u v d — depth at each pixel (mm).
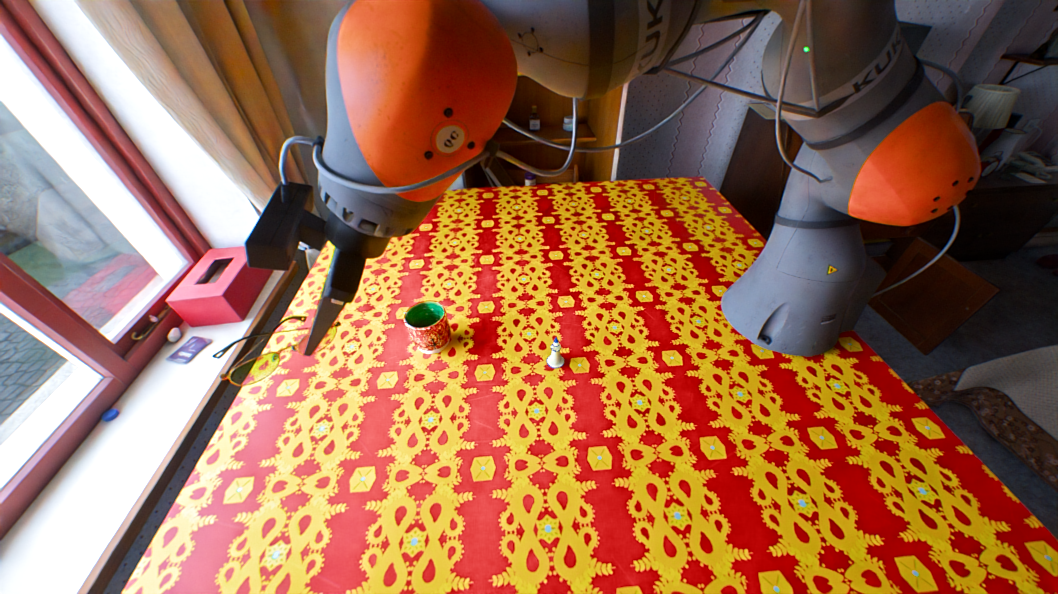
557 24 303
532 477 591
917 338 1805
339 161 296
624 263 1002
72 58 872
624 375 733
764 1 376
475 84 263
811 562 502
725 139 1832
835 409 670
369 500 570
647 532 532
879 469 590
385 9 238
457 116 272
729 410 672
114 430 858
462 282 955
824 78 431
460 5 240
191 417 880
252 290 1173
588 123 1896
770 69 470
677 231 1115
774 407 675
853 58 410
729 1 389
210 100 860
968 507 547
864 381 712
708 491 571
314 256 1311
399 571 503
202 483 593
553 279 957
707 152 1870
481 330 829
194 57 805
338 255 354
